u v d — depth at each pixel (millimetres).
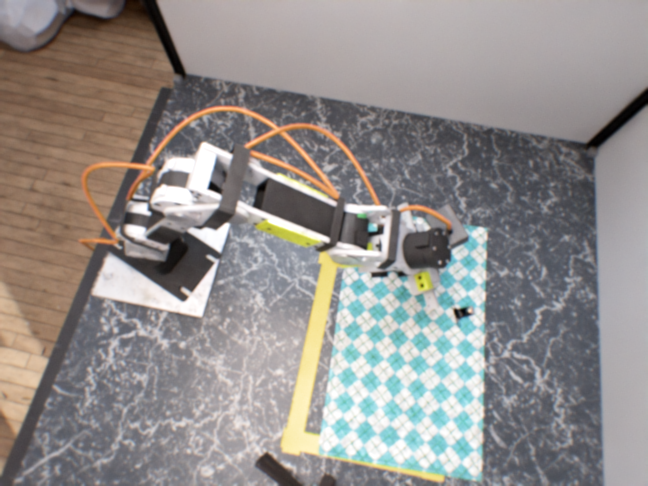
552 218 947
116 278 872
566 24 741
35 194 1848
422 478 764
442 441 781
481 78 893
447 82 923
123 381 815
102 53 2125
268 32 893
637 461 697
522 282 894
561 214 950
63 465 763
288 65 973
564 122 965
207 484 756
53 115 1992
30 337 1636
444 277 891
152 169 585
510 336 854
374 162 991
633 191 839
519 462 775
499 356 840
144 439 780
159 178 575
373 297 874
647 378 710
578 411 807
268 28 883
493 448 782
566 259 913
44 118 1986
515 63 840
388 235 602
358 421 792
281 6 825
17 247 1762
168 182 539
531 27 760
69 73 2079
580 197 966
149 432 784
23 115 1990
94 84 2058
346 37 864
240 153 518
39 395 807
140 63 2106
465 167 989
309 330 853
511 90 908
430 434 785
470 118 1016
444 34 810
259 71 1011
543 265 908
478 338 848
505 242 925
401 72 923
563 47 784
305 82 1015
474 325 857
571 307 877
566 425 798
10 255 1750
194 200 531
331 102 1049
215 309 866
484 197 963
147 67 2098
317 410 801
